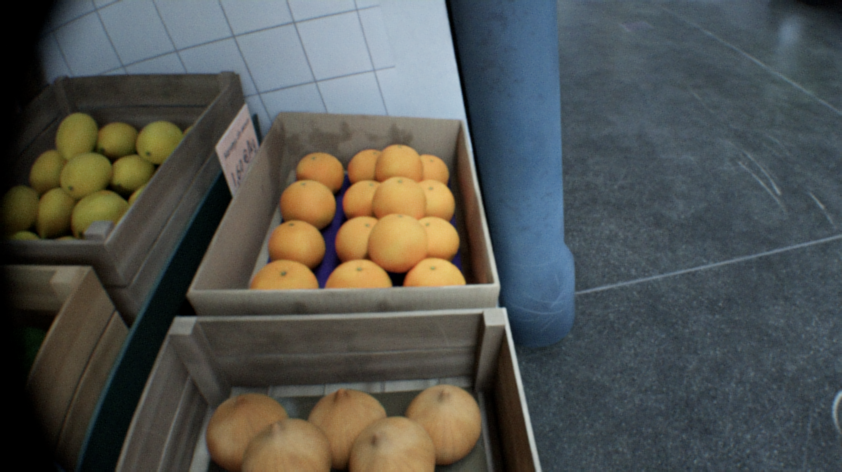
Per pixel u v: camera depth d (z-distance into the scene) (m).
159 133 0.544
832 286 1.265
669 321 1.243
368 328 0.410
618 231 1.549
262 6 0.633
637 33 3.111
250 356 0.410
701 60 2.639
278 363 0.422
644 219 1.583
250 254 0.551
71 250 0.335
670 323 1.237
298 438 0.328
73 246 0.333
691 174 1.760
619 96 2.355
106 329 0.336
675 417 1.032
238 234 0.510
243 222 0.527
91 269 0.317
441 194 0.643
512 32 0.695
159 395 0.326
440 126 0.750
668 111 2.177
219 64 0.673
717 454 0.953
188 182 0.492
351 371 0.448
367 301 0.434
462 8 0.695
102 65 0.628
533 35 0.709
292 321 0.387
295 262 0.499
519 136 0.818
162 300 0.419
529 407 1.093
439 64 0.747
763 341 1.157
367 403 0.392
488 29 0.696
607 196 1.706
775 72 2.433
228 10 0.626
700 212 1.581
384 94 0.759
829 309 1.205
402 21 0.692
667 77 2.487
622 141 2.003
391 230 0.508
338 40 0.688
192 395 0.385
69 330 0.285
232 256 0.491
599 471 0.958
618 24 3.306
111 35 0.604
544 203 0.936
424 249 0.530
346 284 0.483
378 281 0.498
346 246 0.550
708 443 0.975
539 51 0.733
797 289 1.274
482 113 0.810
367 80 0.738
